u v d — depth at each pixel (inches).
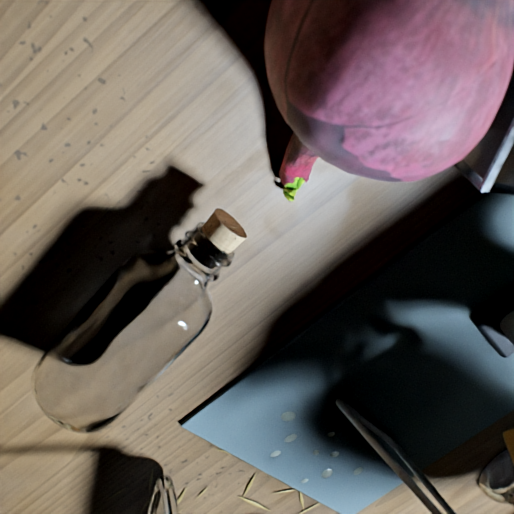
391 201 9.64
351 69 5.33
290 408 12.01
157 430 11.52
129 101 7.55
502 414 14.31
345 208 9.48
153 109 7.70
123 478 12.14
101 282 9.10
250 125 8.19
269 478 13.54
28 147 7.57
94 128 7.64
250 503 13.88
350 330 11.07
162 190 8.43
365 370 11.91
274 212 9.17
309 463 13.39
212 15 7.19
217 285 9.74
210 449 12.32
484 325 11.55
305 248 9.76
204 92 7.74
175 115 7.82
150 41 7.19
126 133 7.80
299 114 6.00
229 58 7.56
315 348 11.12
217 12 7.19
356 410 12.53
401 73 5.22
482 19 5.22
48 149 7.65
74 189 8.07
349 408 12.30
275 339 10.86
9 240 8.28
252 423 11.98
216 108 7.91
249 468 13.10
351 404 12.47
